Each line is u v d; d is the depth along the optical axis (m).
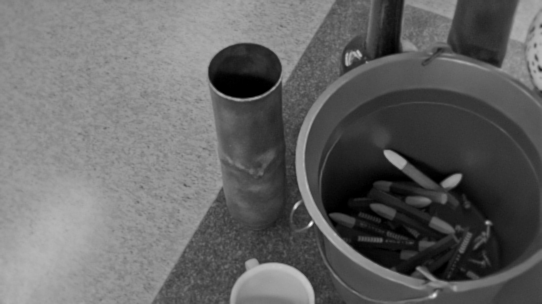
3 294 2.102
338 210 1.083
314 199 0.860
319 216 0.839
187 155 2.342
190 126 2.401
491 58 1.038
